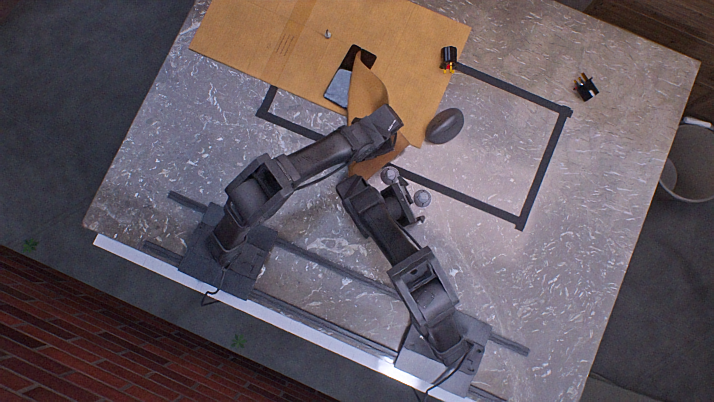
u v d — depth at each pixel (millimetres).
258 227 1329
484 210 1375
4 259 1893
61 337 1400
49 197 2110
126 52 2198
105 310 1827
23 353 1202
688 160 2107
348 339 1304
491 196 1381
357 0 1440
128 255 1341
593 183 1392
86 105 2164
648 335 2095
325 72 1410
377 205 1072
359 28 1429
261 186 976
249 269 1296
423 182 1381
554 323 1341
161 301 2067
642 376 2073
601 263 1364
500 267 1357
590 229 1376
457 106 1411
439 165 1388
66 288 1880
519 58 1433
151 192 1361
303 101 1403
